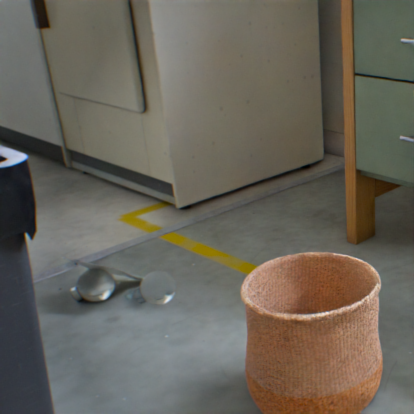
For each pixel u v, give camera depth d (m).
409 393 1.171
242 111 2.055
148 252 1.711
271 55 2.098
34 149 2.475
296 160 2.322
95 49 1.891
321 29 2.428
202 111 1.927
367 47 1.526
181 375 1.211
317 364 1.023
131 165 2.042
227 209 2.004
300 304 1.234
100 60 1.895
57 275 1.580
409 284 1.566
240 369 1.231
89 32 1.881
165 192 1.997
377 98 1.559
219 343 1.313
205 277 1.583
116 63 1.848
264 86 2.106
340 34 2.380
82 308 1.434
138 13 1.756
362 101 1.590
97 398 1.144
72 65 2.002
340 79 2.452
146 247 1.740
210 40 1.887
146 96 1.864
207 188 2.015
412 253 1.732
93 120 2.094
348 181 1.710
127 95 1.869
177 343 1.310
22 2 2.118
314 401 1.041
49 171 2.336
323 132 2.584
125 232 1.832
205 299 1.481
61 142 2.260
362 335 1.059
